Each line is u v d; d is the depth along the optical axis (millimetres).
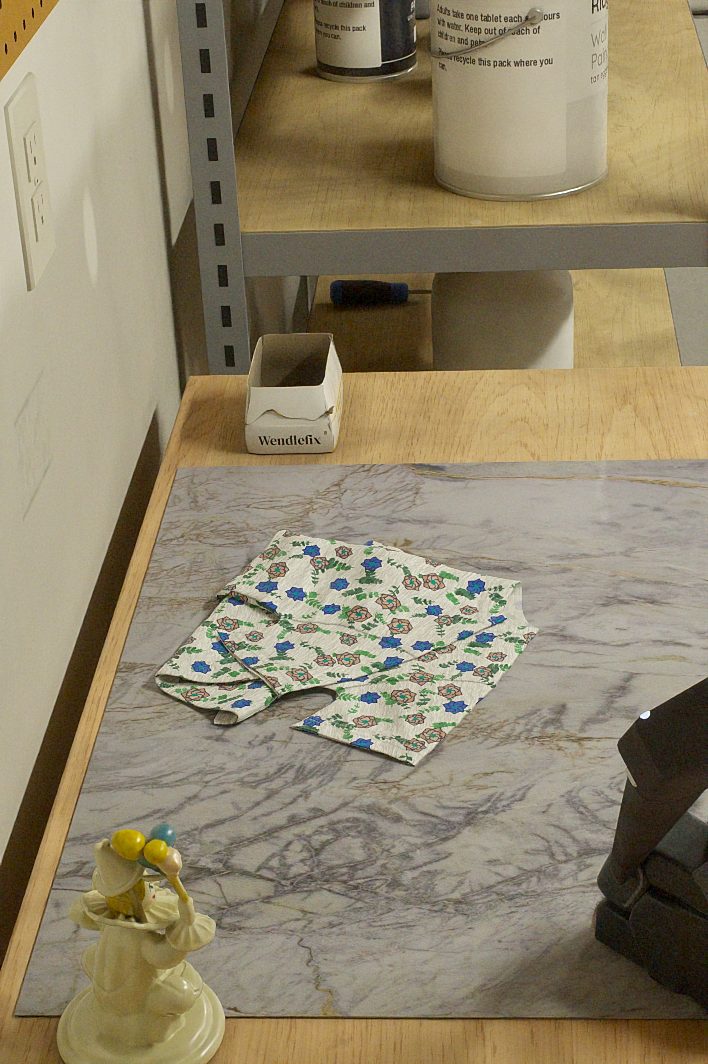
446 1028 1042
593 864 1150
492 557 1457
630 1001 1051
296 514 1527
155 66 1797
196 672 1330
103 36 1570
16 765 1269
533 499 1530
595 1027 1038
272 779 1235
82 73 1491
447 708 1288
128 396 1652
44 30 1372
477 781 1224
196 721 1293
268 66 2264
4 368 1252
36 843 1319
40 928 1124
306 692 1316
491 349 2194
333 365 1656
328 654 1342
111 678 1345
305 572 1413
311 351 1692
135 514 1676
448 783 1223
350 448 1622
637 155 1946
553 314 2175
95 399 1522
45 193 1347
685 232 1793
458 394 1700
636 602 1394
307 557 1424
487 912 1118
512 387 1707
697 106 2068
